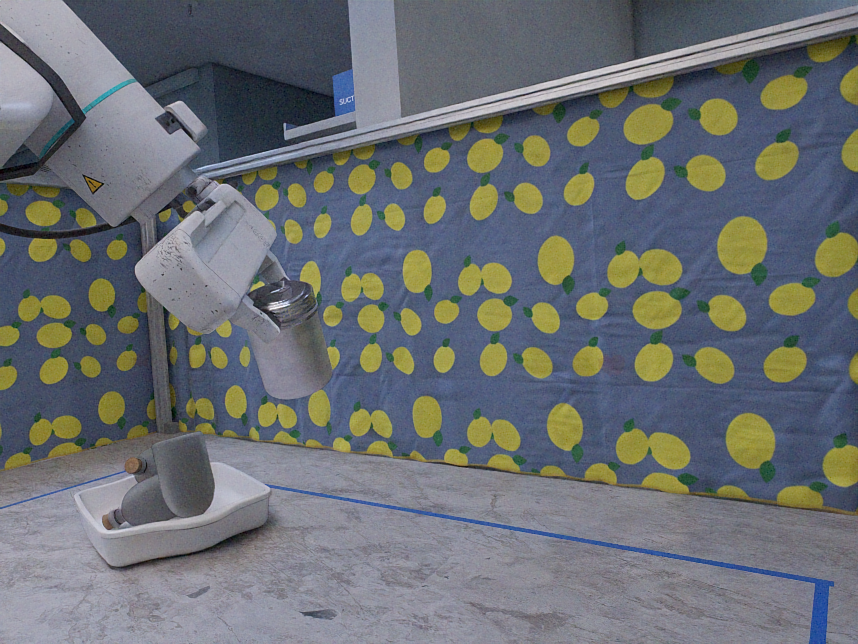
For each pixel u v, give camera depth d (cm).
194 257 47.1
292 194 143.7
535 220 111.4
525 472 115.3
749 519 88.3
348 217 135.2
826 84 85.9
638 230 101.5
